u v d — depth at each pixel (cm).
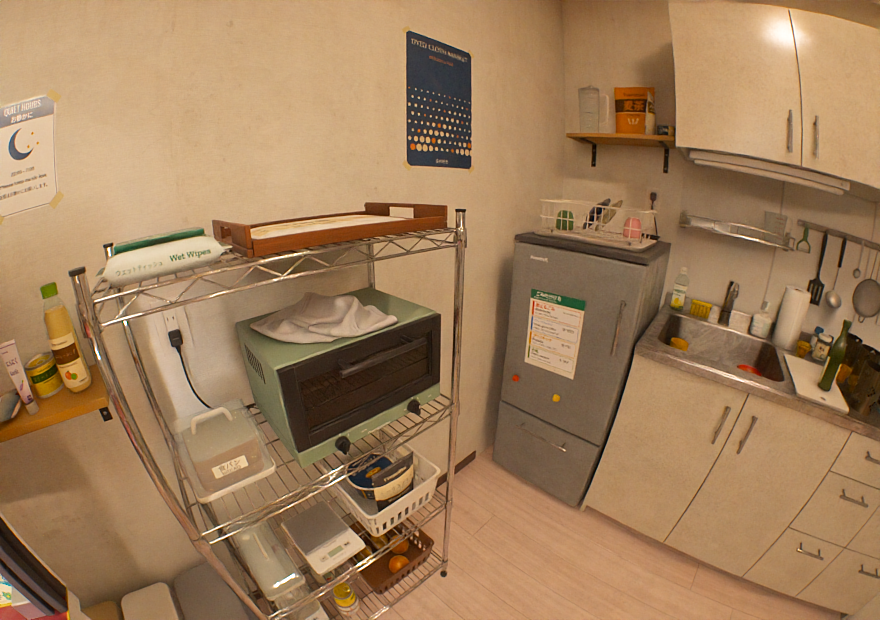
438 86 89.4
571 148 147.9
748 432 68.5
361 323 59.2
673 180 117.3
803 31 38.3
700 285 119.5
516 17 103.3
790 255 86.0
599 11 110.7
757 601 61.2
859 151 39.5
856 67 28.5
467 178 108.6
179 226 55.8
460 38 89.1
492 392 158.4
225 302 66.7
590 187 147.2
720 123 74.3
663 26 93.8
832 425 49.2
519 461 144.0
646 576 91.2
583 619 81.3
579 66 129.7
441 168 99.4
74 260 42.1
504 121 114.2
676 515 92.3
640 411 99.4
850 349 59.4
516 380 133.9
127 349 53.1
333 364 52.3
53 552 39.1
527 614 87.0
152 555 60.7
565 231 116.6
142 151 46.3
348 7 63.1
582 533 116.8
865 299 58.1
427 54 83.1
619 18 105.9
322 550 68.4
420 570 107.0
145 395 57.3
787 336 84.1
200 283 61.8
